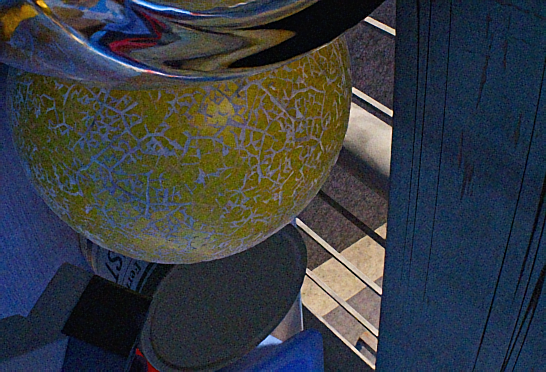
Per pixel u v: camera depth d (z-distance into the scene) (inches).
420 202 14.93
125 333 3.37
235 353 14.49
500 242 13.16
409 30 12.70
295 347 18.90
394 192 15.63
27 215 13.26
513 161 11.89
